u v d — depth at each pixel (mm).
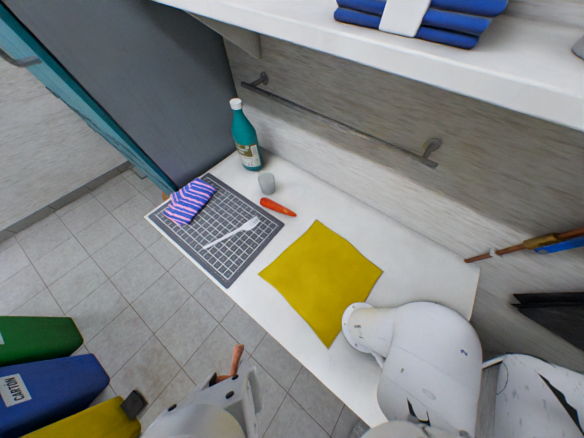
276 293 518
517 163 346
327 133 564
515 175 360
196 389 190
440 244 608
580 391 152
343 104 467
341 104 470
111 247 1506
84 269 1411
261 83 578
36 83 1235
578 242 339
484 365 223
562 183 328
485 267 570
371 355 449
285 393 1073
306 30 209
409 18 175
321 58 419
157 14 407
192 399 143
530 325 635
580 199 329
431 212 543
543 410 154
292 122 619
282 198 690
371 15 191
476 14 155
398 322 263
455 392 183
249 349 1177
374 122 452
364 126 475
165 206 657
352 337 458
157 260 1460
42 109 1311
